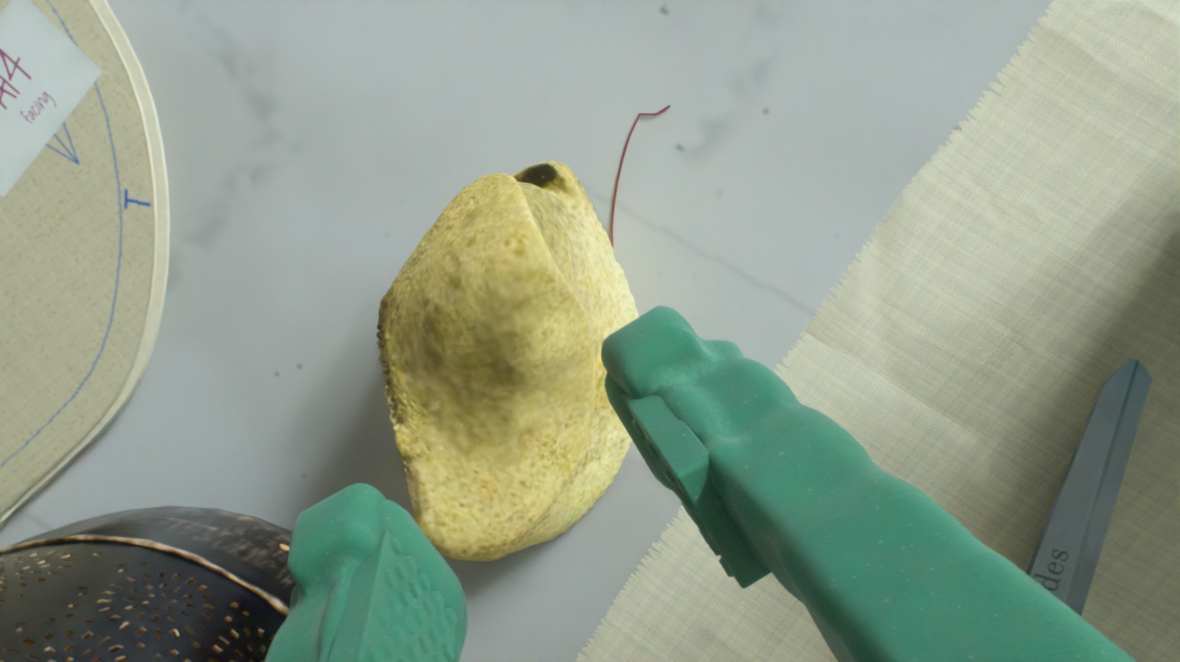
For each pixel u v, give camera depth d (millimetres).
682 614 228
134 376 243
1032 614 72
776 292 213
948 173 201
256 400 242
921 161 203
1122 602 209
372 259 230
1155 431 202
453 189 223
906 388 210
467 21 216
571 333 186
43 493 258
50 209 239
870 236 206
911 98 201
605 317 207
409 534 142
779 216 210
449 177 223
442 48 218
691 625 228
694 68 209
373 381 235
